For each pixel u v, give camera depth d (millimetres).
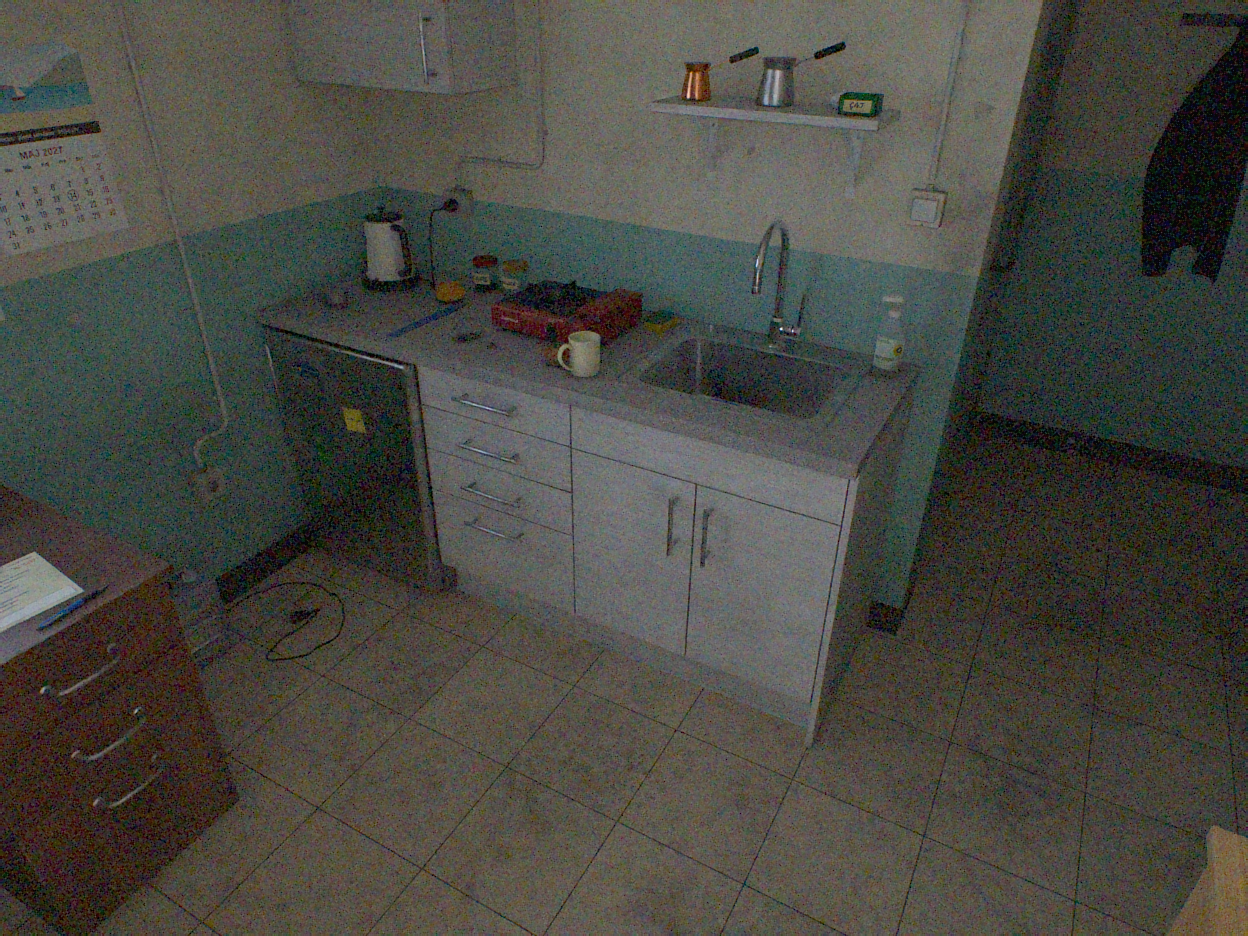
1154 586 2850
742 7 2030
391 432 2446
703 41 2110
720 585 2136
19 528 1781
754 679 2224
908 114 1955
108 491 2266
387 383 2359
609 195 2431
